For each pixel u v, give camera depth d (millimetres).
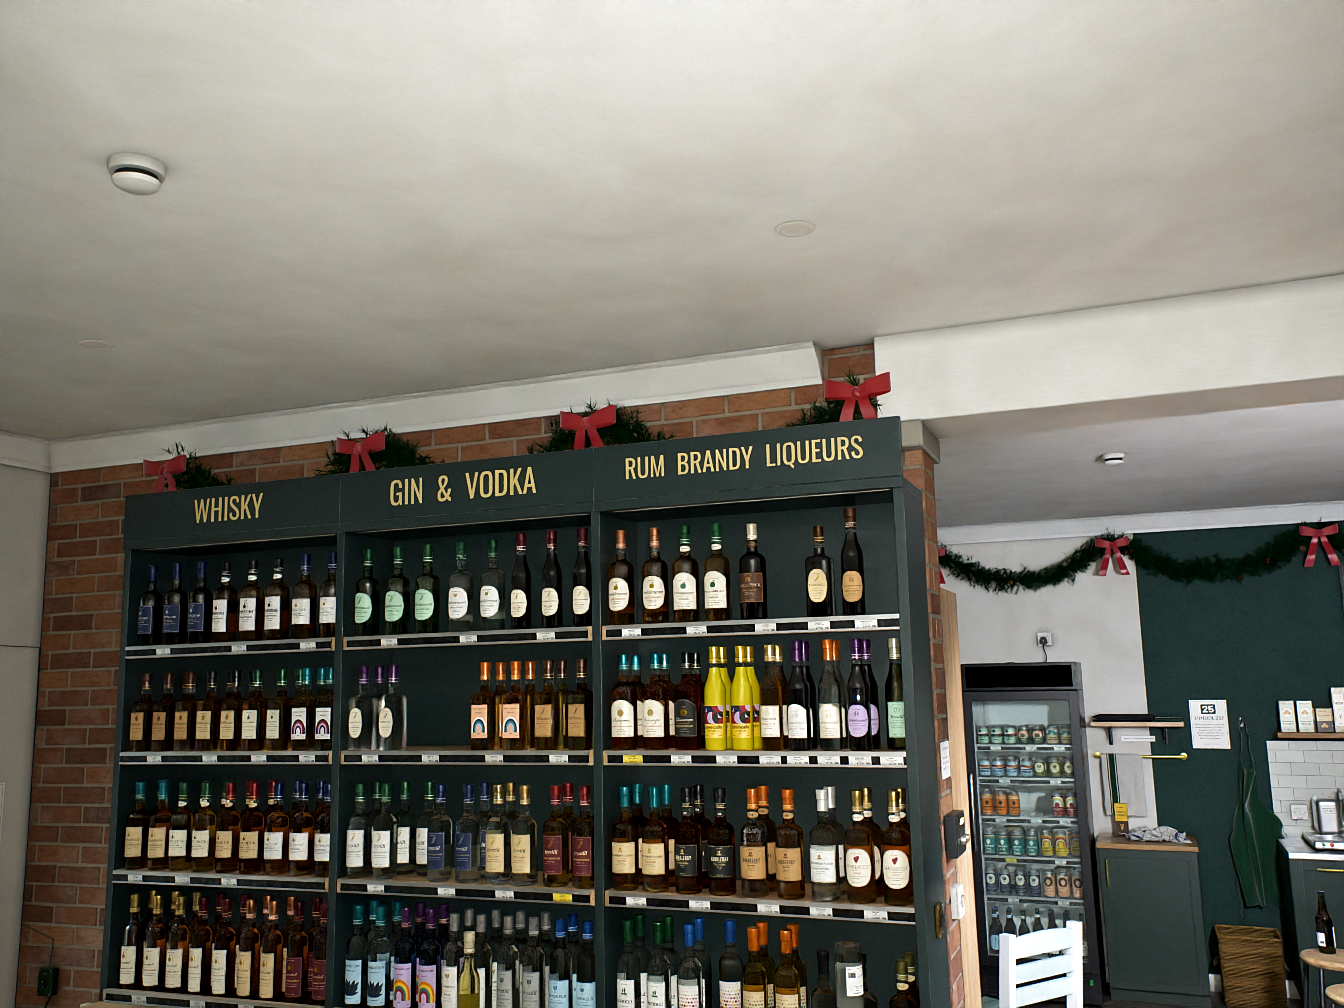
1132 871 7049
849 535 3283
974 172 2420
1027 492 6632
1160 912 6968
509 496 3678
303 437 4392
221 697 4370
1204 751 7405
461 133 2203
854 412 3473
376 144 2242
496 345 3563
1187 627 7528
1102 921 7503
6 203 2493
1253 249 2907
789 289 3109
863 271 2986
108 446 4704
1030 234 2766
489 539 4022
